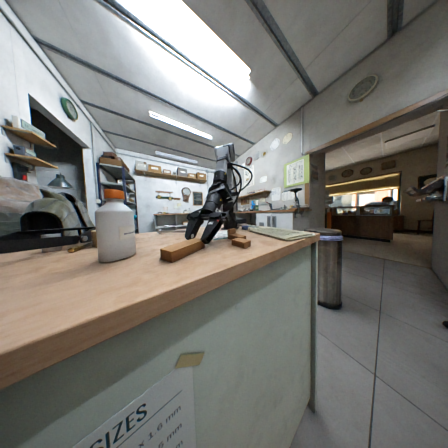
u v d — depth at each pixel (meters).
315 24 1.006
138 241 0.350
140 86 1.447
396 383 0.474
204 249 0.252
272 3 0.898
